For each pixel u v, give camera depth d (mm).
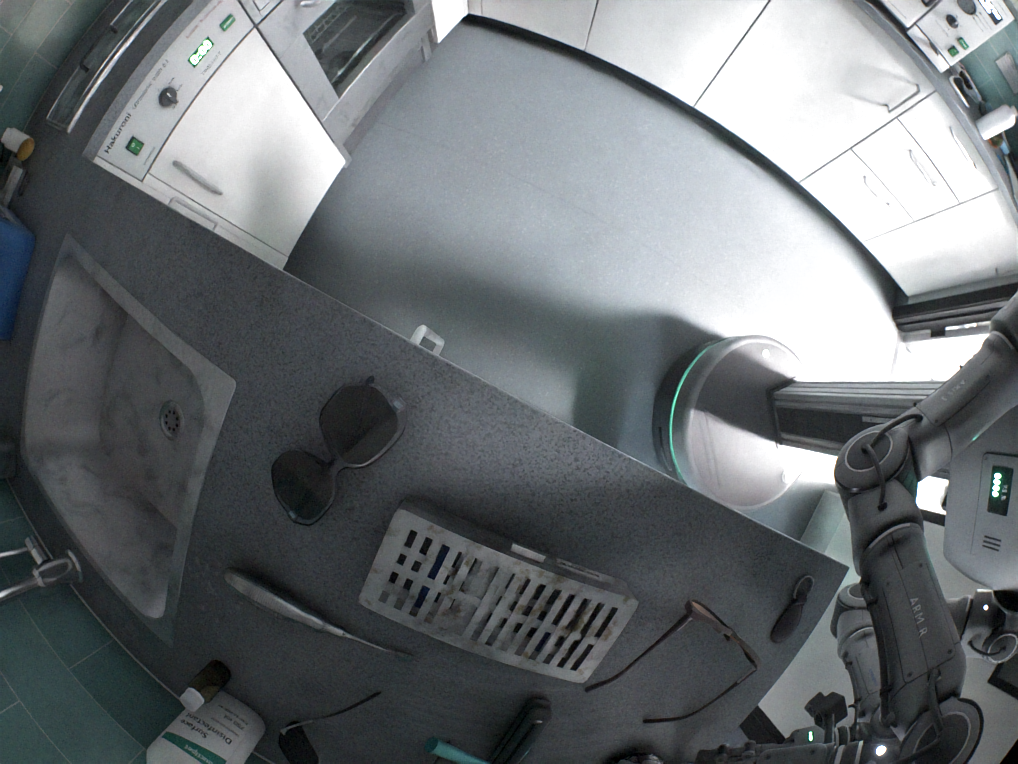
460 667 296
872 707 169
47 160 318
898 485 218
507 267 1237
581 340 1229
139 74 336
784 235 1245
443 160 1250
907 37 336
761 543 300
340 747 290
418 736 291
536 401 1222
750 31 707
